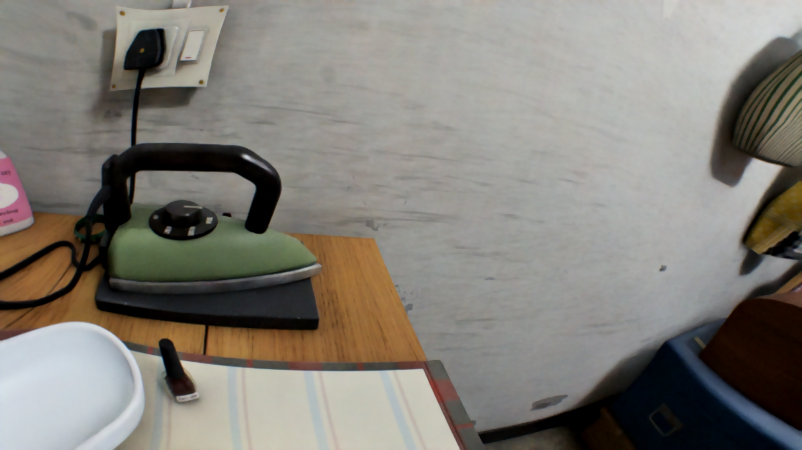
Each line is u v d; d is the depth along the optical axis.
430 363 0.350
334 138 0.506
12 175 0.335
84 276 0.326
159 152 0.305
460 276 0.674
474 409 0.932
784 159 0.637
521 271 0.704
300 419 0.258
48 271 0.308
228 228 0.365
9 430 0.169
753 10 0.530
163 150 0.307
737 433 0.622
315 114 0.484
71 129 0.382
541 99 0.542
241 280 0.367
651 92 0.576
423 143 0.538
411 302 0.678
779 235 0.861
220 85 0.433
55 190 0.415
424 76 0.490
